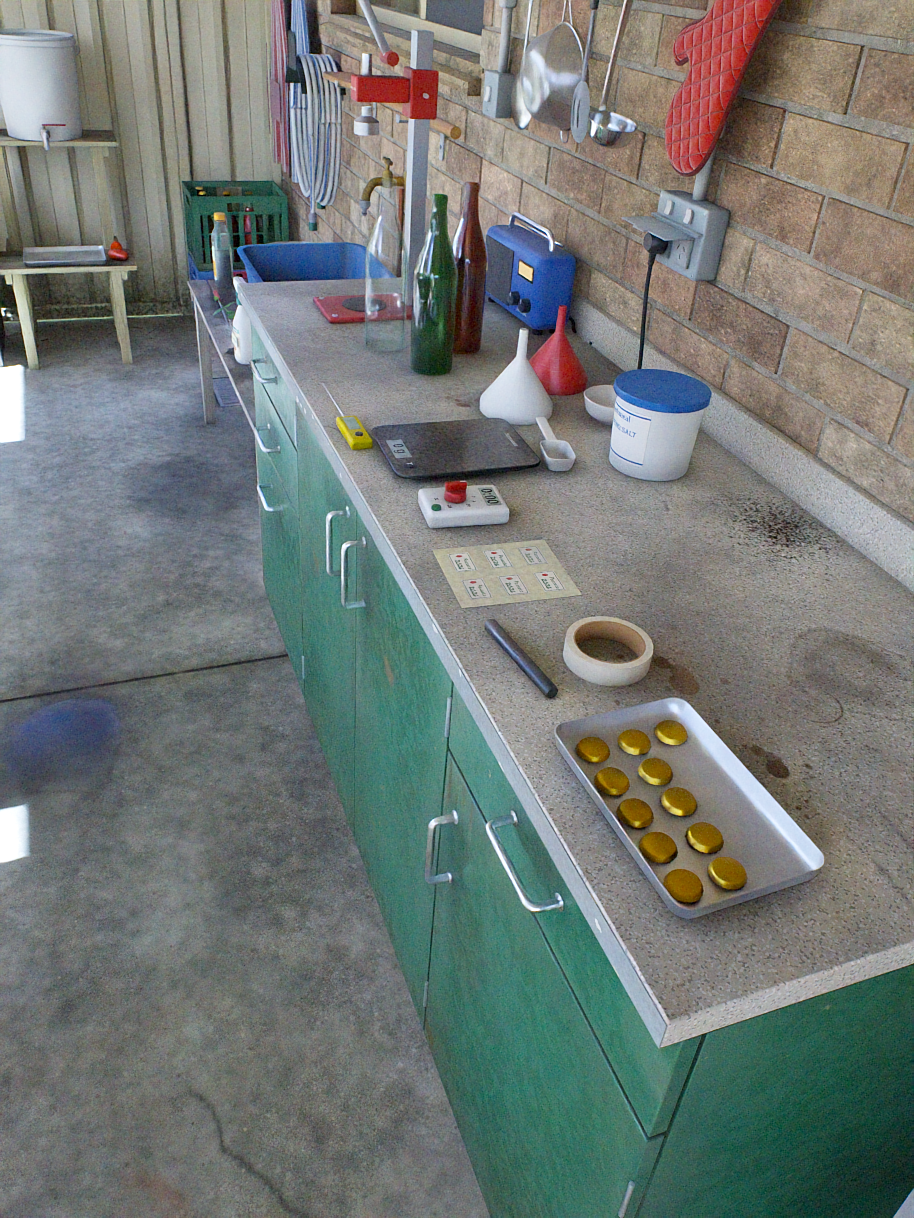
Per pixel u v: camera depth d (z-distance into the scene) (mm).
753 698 1007
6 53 3488
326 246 3114
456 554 1201
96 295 4396
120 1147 1456
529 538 1248
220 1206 1398
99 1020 1621
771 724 974
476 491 1294
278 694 2341
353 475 1361
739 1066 781
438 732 1208
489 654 1039
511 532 1258
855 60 1188
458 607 1108
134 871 1878
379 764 1548
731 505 1363
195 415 3630
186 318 4508
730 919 772
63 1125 1477
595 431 1542
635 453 1391
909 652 1095
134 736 2187
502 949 1094
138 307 4457
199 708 2280
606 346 1822
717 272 1503
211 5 3916
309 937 1782
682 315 1609
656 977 723
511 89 2060
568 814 854
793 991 735
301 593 2004
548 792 874
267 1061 1582
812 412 1353
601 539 1259
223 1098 1527
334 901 1852
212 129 4174
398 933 1599
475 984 1217
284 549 2124
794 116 1299
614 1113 862
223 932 1778
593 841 830
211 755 2154
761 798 869
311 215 3376
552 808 858
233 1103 1522
